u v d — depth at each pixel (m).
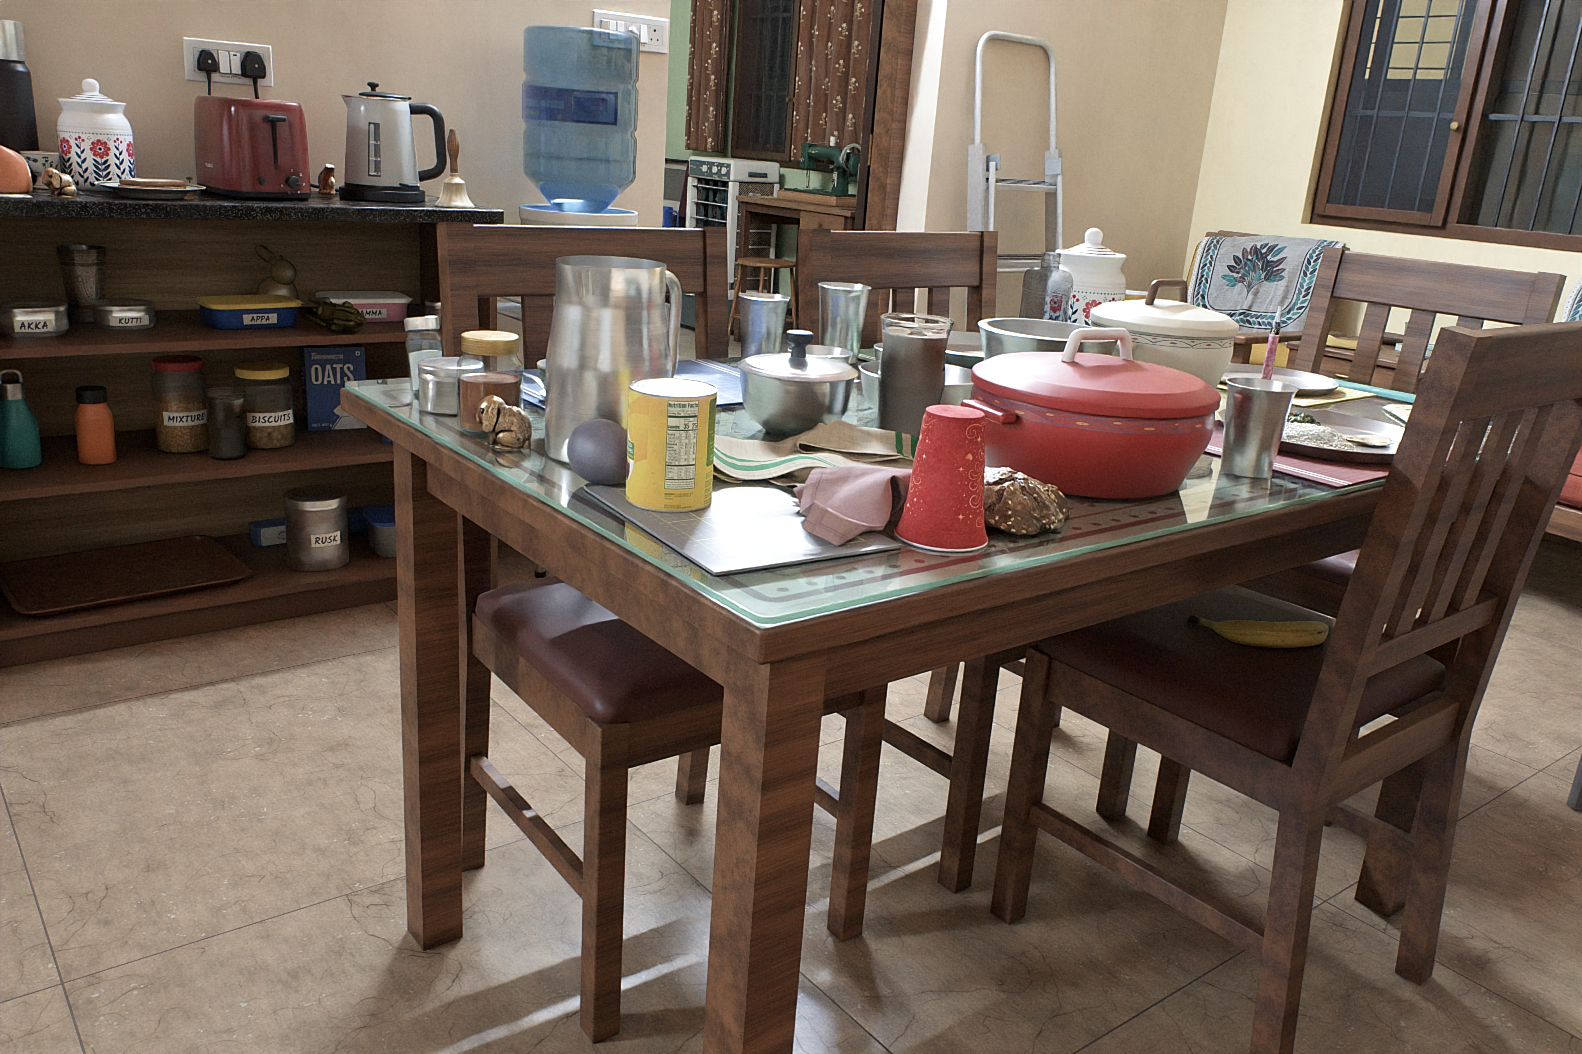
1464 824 2.175
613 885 1.450
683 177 7.476
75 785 1.979
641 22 3.165
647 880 1.840
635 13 3.158
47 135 2.458
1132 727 1.581
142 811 1.921
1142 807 2.152
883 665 1.025
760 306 1.709
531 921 1.727
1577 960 1.813
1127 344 1.261
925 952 1.723
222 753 2.107
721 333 1.829
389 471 3.088
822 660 0.954
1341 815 1.794
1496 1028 1.654
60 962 1.579
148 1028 1.479
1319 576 2.079
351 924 1.693
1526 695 2.749
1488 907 1.930
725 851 1.006
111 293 2.598
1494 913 1.915
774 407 1.328
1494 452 1.372
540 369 1.305
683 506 1.050
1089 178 4.407
